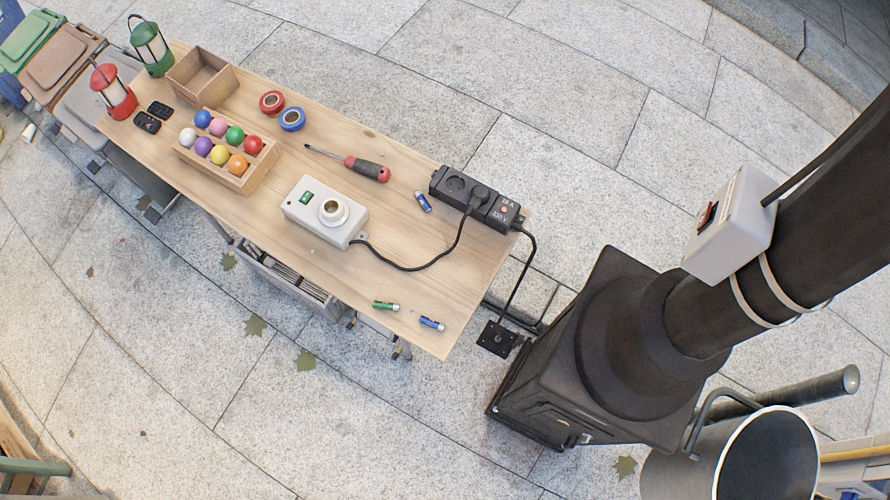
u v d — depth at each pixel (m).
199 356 1.683
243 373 1.667
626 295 0.810
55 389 1.584
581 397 0.797
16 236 1.856
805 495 0.745
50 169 2.006
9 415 1.340
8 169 2.016
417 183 1.056
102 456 1.497
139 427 1.560
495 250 1.000
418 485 1.534
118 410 1.579
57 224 1.884
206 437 1.567
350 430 1.603
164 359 1.671
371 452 1.575
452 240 1.007
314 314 1.759
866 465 0.780
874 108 0.235
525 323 1.755
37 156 2.042
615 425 0.780
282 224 1.017
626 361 0.726
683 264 0.489
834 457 0.915
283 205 0.985
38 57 1.498
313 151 1.086
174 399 1.615
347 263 0.986
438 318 0.946
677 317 0.599
